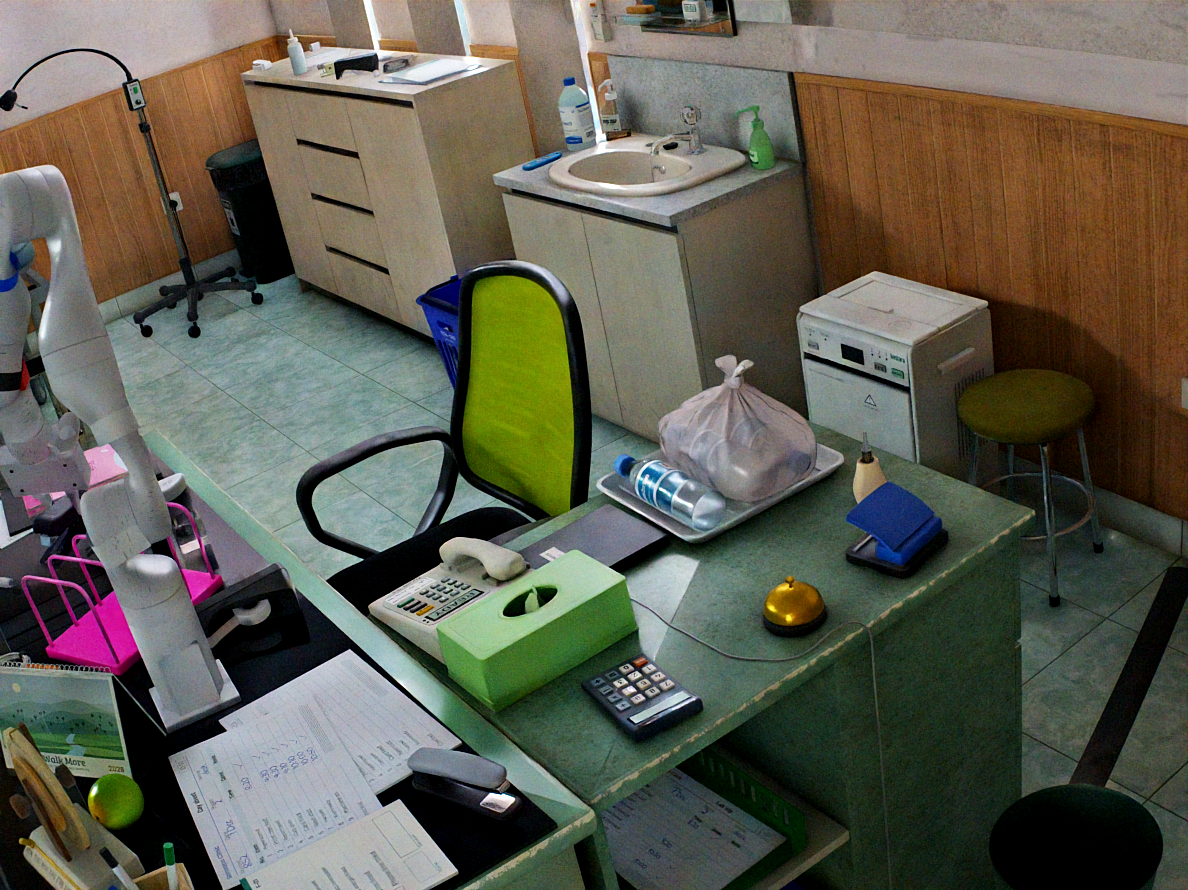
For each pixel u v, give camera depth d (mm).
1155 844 1842
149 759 1716
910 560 1795
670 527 1984
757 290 3467
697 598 1848
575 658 1760
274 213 5853
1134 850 1920
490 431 2697
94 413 1642
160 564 1728
